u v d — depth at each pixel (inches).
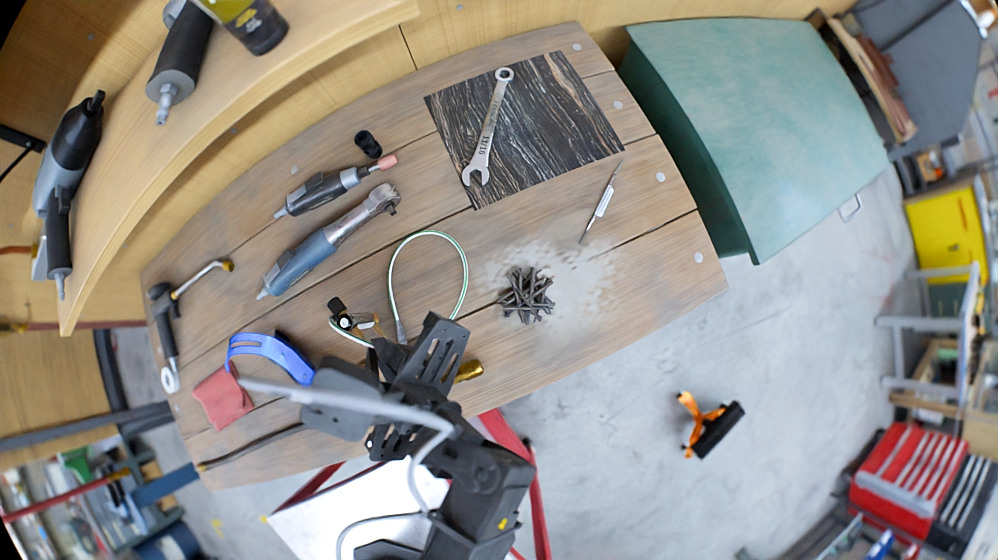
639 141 17.78
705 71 18.40
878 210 53.99
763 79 18.47
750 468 50.64
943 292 41.05
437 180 17.61
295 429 16.31
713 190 20.19
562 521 50.39
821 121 18.35
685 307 17.23
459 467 7.42
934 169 37.18
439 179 17.62
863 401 51.01
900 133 15.75
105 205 5.23
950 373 39.92
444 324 10.22
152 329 17.08
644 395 51.75
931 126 13.34
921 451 28.04
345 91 16.85
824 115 18.40
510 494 7.04
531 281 16.55
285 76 5.80
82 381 13.26
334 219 17.51
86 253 5.14
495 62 18.07
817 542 44.10
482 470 7.15
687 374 51.91
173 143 5.29
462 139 17.72
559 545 50.04
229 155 15.42
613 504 50.55
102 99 4.22
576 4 16.75
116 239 5.49
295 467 16.64
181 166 5.80
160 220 15.05
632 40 18.60
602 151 17.69
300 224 17.50
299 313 17.20
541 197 17.56
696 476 50.73
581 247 17.41
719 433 42.19
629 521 50.28
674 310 17.22
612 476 50.91
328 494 18.04
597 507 50.54
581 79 18.22
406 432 8.65
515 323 17.19
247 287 17.29
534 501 32.64
